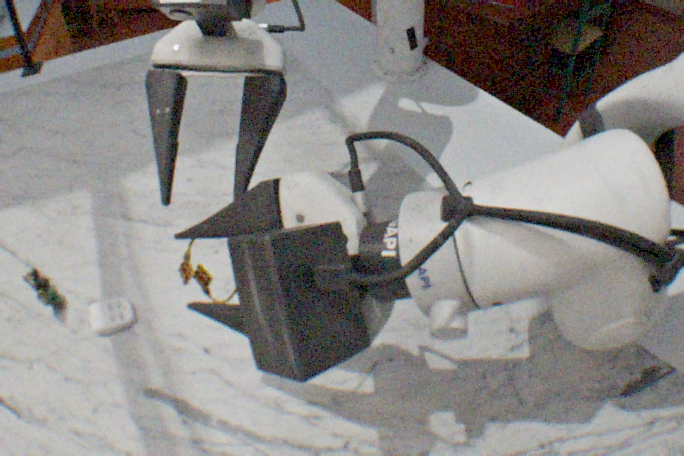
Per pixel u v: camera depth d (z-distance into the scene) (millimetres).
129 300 313
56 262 328
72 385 186
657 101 162
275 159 574
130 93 716
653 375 210
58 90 697
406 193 512
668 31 2866
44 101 652
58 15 1930
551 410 210
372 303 173
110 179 491
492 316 327
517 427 201
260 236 133
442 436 203
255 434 198
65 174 479
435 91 750
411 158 580
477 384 253
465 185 190
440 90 752
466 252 153
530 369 259
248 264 132
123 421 172
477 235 155
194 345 280
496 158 570
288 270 128
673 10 3054
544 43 1704
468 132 633
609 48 2664
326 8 1143
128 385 213
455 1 1614
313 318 123
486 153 582
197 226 240
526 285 141
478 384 253
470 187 185
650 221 127
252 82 317
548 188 156
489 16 1471
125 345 257
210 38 330
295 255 135
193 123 645
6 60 1186
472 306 150
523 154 572
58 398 163
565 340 282
